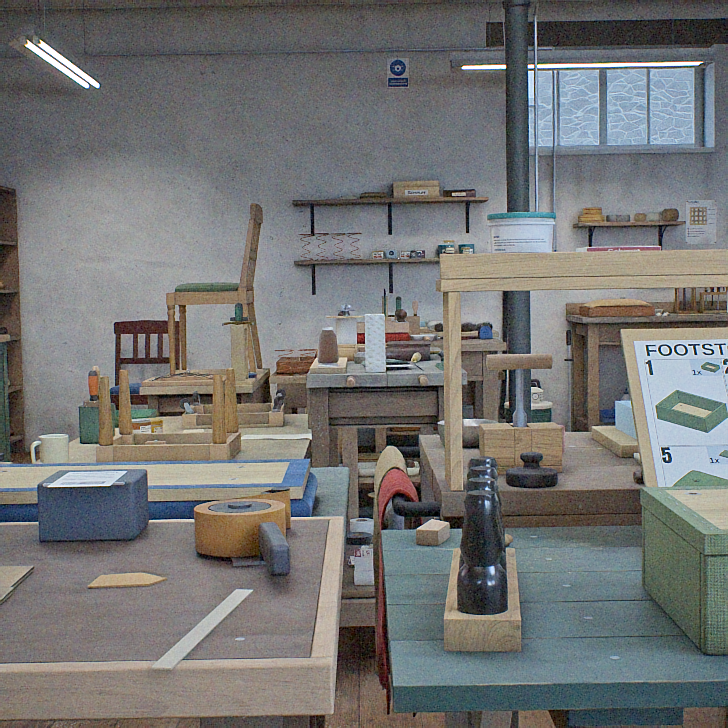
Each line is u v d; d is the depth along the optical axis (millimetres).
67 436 3486
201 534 1435
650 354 1626
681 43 8363
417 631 1194
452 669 1076
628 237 8447
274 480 1850
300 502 1790
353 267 8451
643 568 1338
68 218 8419
